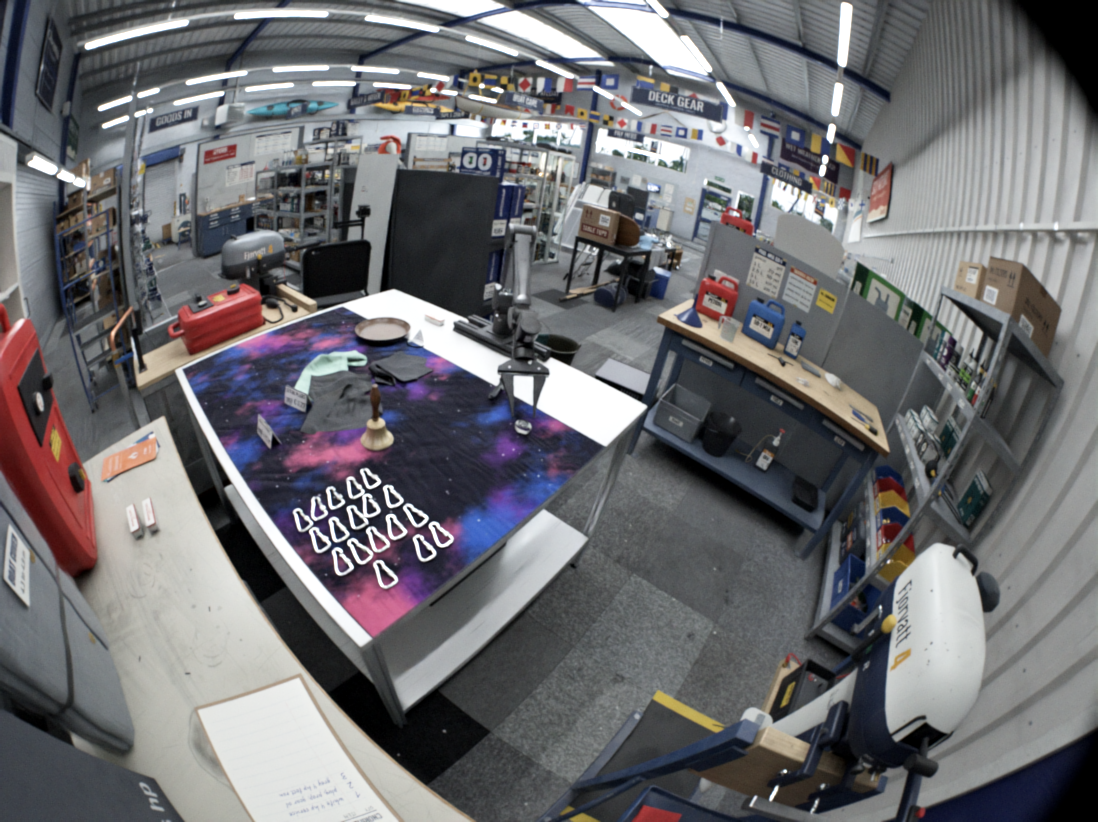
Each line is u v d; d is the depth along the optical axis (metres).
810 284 1.855
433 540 0.833
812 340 1.994
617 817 0.884
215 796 0.272
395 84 9.803
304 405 1.099
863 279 1.635
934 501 0.896
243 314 1.494
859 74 2.206
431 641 1.263
